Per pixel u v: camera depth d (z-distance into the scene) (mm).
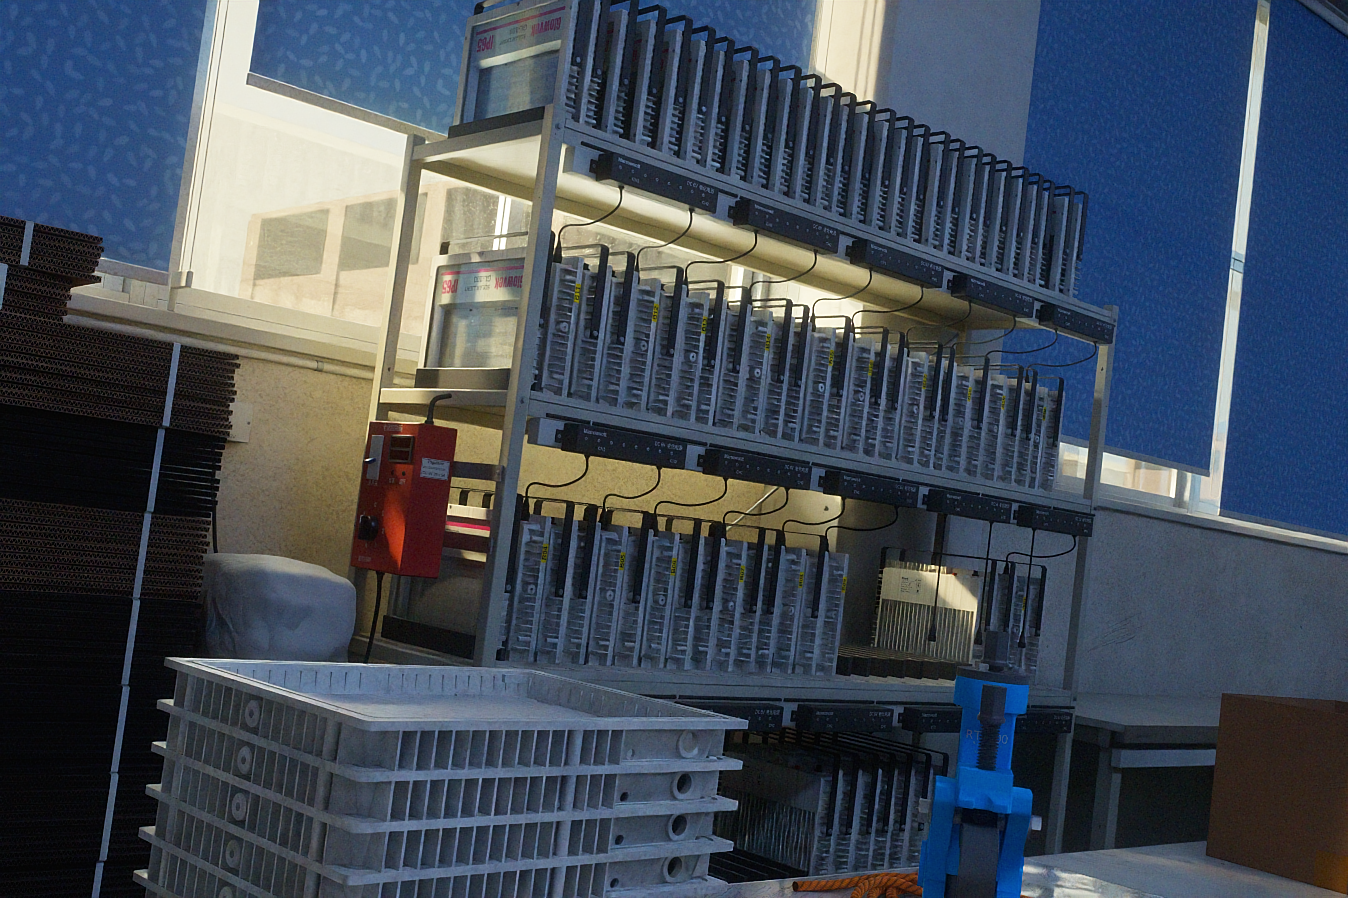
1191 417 5763
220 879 1035
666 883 1152
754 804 3553
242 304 3295
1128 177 5400
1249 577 6239
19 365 2370
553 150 2698
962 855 1216
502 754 1028
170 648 2563
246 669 1161
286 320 3367
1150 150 5492
